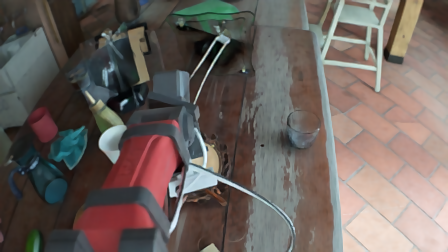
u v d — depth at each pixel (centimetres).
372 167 177.3
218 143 78.2
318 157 79.0
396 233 154.0
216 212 69.7
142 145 28.3
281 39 111.1
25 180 72.7
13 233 63.2
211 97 90.5
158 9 134.0
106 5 324.0
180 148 31.9
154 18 127.4
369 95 213.5
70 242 17.4
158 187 27.1
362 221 157.6
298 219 69.3
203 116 85.9
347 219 158.0
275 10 130.6
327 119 86.7
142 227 19.7
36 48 165.9
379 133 192.5
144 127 30.8
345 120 197.2
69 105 90.1
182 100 40.0
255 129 83.5
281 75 97.3
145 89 88.9
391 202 164.3
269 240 66.4
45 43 175.3
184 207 70.1
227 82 94.6
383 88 220.4
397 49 229.6
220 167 73.3
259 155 78.7
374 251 148.5
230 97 90.6
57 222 66.1
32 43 158.9
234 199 71.6
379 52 188.9
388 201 164.6
